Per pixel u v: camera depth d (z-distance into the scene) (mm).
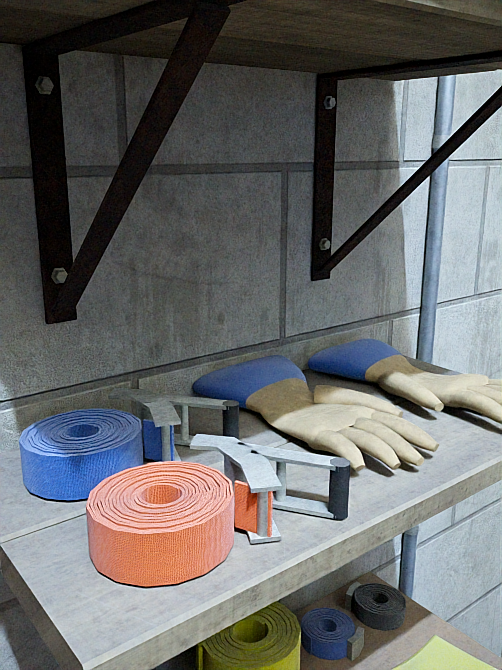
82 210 603
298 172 754
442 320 995
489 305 1068
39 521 487
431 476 553
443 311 992
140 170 454
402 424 591
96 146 598
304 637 839
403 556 1059
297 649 731
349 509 502
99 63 583
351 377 767
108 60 588
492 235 1029
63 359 624
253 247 737
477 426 652
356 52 576
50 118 561
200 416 678
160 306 678
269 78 700
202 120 661
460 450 601
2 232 563
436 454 593
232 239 717
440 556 1148
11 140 551
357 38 502
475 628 1296
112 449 514
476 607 1278
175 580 411
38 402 618
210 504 435
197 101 653
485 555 1254
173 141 646
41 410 622
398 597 903
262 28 460
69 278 551
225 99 672
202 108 658
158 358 691
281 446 609
